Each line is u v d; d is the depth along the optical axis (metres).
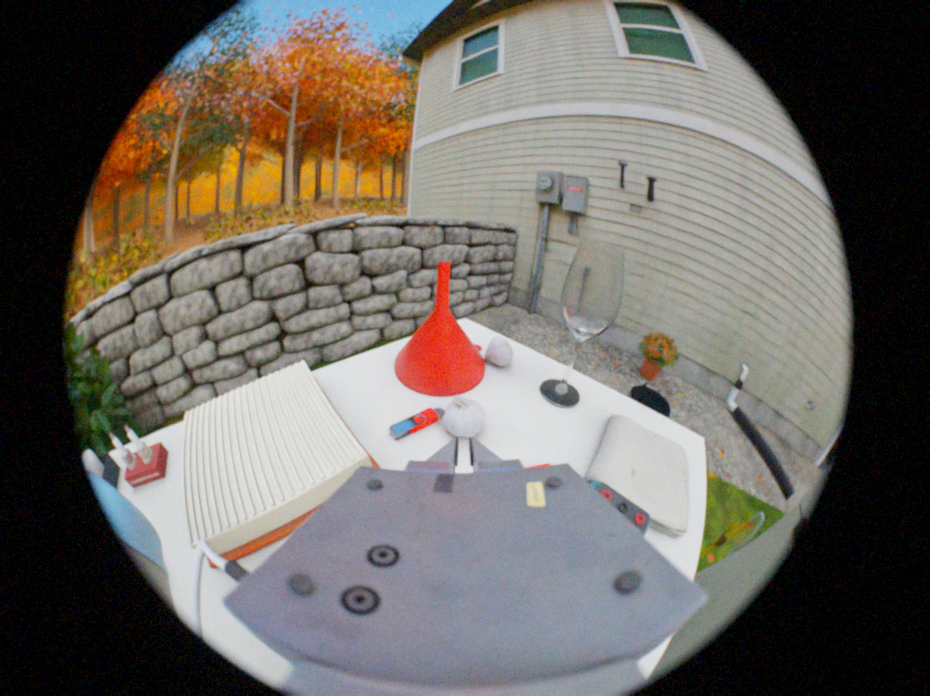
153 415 0.449
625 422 0.225
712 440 0.829
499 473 0.081
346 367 0.349
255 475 0.122
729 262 0.922
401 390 0.316
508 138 2.142
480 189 2.727
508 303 3.007
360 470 0.079
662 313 1.609
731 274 0.934
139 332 0.348
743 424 0.769
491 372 0.371
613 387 1.482
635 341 1.897
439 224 1.774
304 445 0.166
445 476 0.080
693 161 0.840
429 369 0.312
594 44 0.709
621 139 1.279
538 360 0.412
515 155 2.185
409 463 0.096
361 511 0.052
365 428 0.247
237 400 0.190
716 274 1.070
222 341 0.890
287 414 0.196
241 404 0.187
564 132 1.658
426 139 3.053
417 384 0.311
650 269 1.598
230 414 0.168
